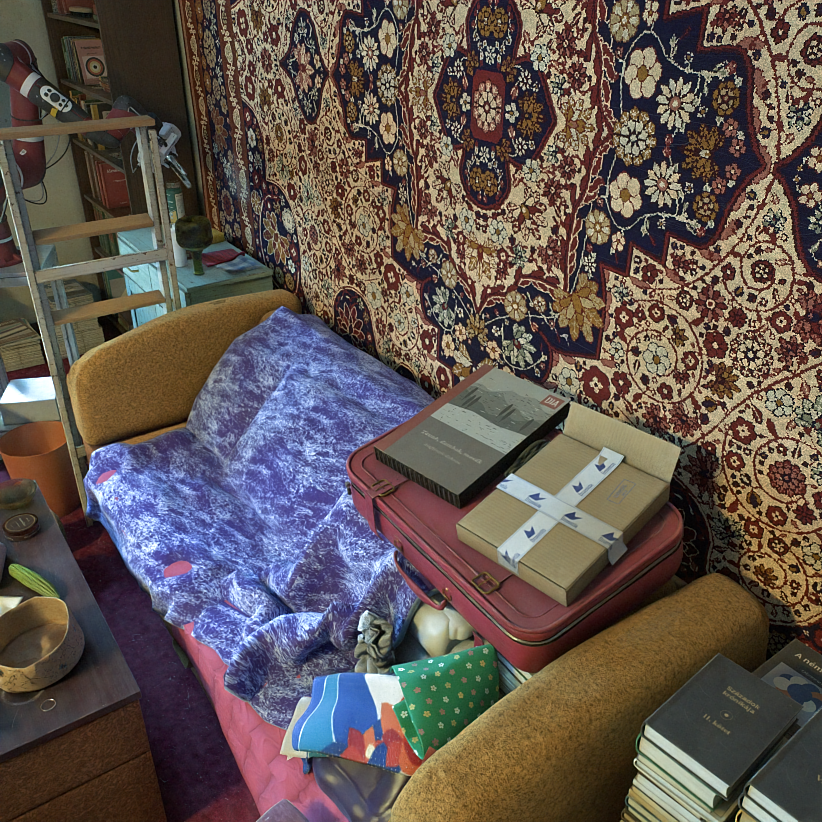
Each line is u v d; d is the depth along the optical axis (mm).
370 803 1417
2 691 1695
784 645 1612
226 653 1842
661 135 1504
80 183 4188
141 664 2384
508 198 1899
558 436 1669
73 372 2583
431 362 2397
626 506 1490
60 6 3707
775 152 1330
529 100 1756
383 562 1714
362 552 1771
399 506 1639
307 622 1784
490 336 2110
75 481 3021
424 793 1225
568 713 1287
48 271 2490
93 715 1652
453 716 1394
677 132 1473
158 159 2534
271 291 2887
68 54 3834
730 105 1373
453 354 2276
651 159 1538
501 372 1877
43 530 2170
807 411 1413
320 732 1512
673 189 1516
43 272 2483
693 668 1397
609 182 1644
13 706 1661
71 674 1735
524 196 1856
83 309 2648
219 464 2498
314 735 1520
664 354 1647
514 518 1505
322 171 2603
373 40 2192
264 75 2770
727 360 1521
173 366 2688
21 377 4012
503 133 1848
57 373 2643
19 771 1605
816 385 1386
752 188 1383
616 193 1636
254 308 2783
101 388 2578
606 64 1573
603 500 1510
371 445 1806
